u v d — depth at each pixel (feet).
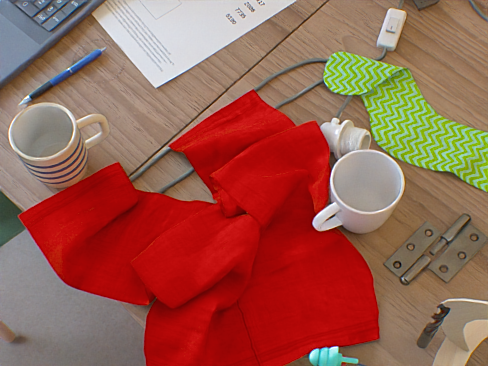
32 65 3.915
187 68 3.880
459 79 3.813
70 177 3.562
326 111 3.770
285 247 3.479
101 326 5.934
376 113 3.745
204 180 3.643
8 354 5.879
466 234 3.503
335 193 3.248
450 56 3.863
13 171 3.699
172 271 3.381
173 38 3.951
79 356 5.855
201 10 4.010
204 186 3.640
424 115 3.735
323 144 3.547
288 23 3.966
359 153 3.329
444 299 3.406
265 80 3.825
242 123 3.737
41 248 3.569
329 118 3.755
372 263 3.475
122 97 3.833
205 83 3.849
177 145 3.680
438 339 3.342
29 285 6.074
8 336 5.800
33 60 3.898
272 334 3.337
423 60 3.860
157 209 3.568
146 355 3.385
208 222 3.483
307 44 3.916
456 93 3.785
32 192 3.655
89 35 3.973
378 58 3.846
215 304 3.314
